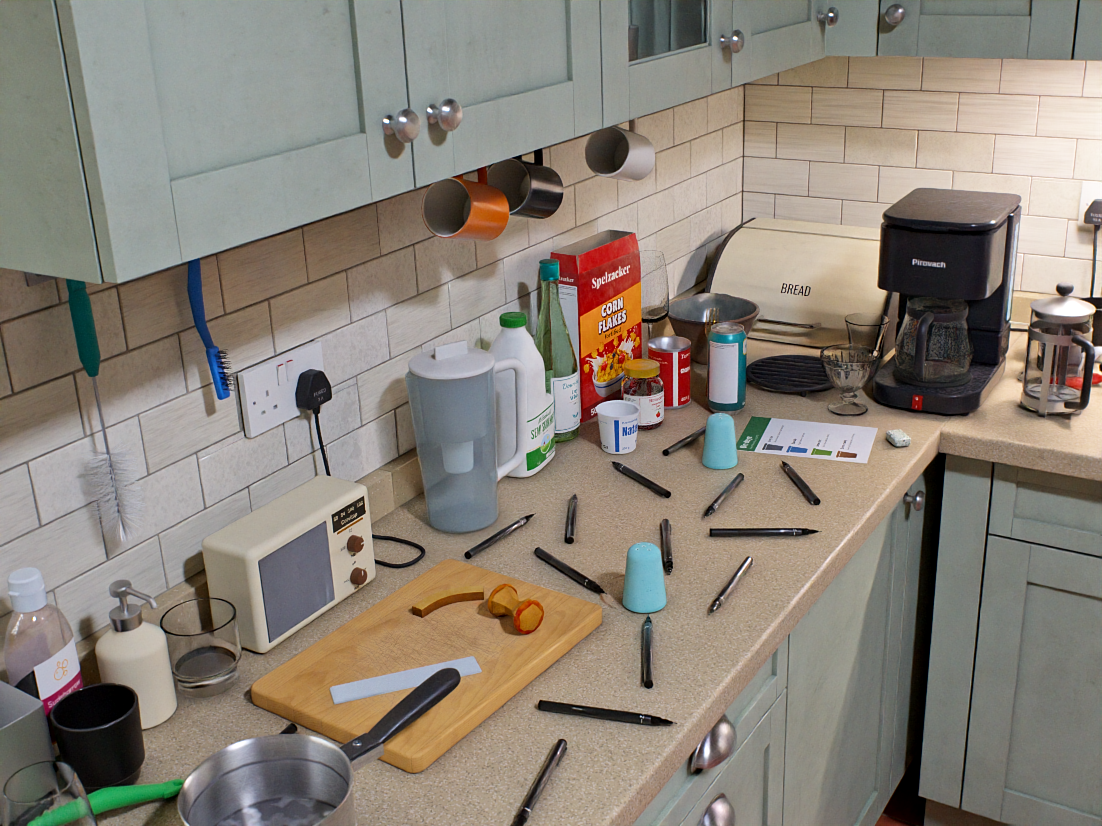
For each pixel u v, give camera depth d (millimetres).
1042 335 2102
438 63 1358
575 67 1590
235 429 1632
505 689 1428
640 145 2000
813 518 1830
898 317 2326
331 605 1637
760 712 1697
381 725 1283
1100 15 2077
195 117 1099
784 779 1836
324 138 1240
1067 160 2472
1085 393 2061
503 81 1478
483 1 1420
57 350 1383
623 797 1277
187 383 1551
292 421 1721
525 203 1753
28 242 1091
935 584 2437
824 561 1711
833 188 2739
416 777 1319
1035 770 2277
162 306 1497
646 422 2147
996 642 2226
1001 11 2162
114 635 1391
